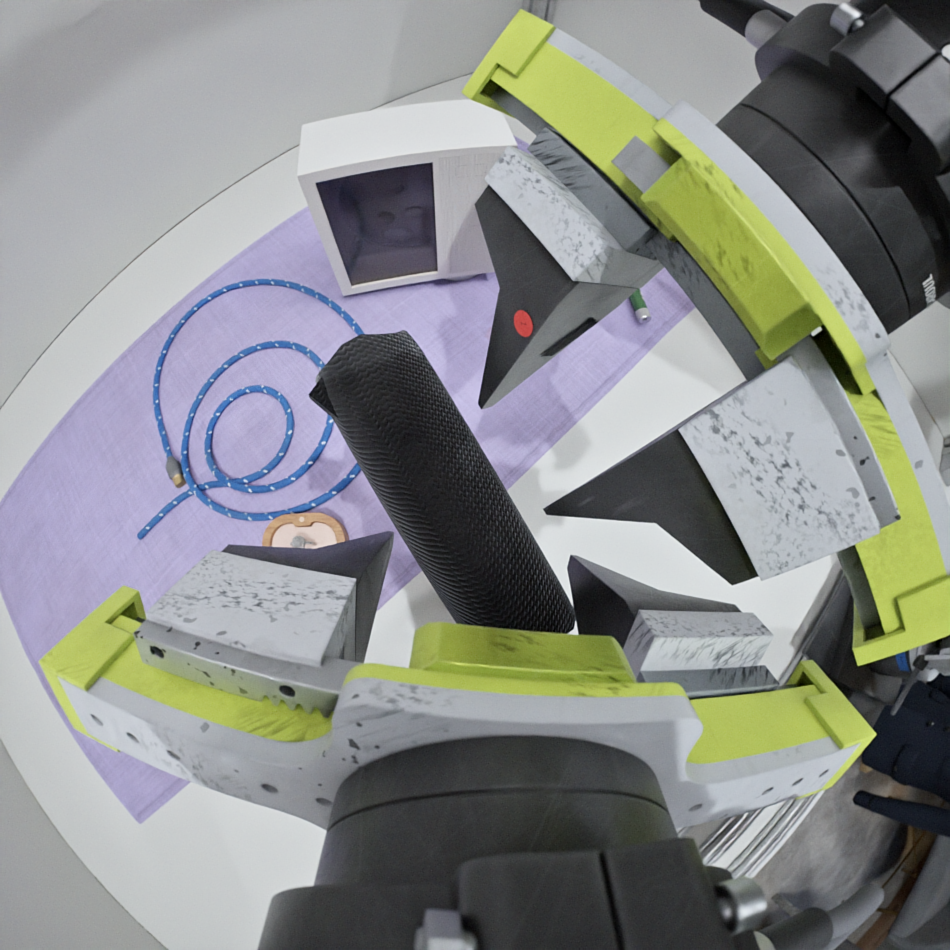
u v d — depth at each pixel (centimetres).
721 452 7.4
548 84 7.7
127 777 25.8
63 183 23.5
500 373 12.2
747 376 7.8
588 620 12.5
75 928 12.7
